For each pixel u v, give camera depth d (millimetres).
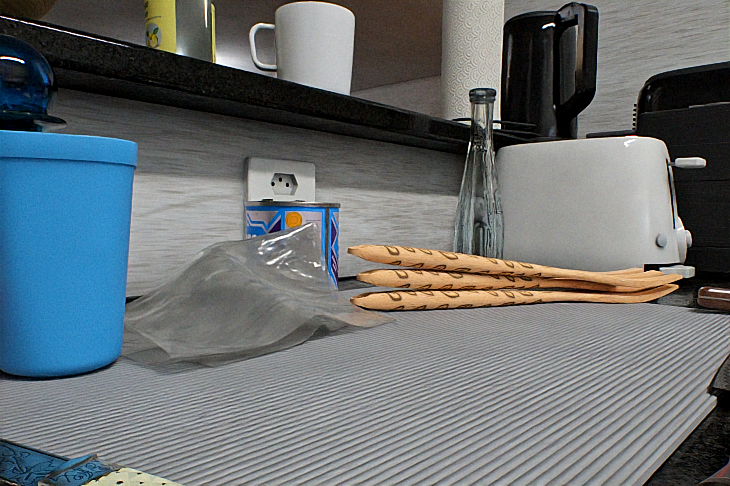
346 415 197
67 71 386
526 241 709
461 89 893
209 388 225
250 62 5021
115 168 234
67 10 3804
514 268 447
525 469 157
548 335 340
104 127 458
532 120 1024
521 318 397
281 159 593
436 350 296
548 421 194
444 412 202
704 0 1027
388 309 413
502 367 264
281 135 591
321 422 190
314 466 156
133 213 479
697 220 736
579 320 393
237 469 154
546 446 173
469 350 297
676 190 752
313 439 175
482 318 394
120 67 406
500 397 220
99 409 199
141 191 483
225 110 519
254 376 243
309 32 590
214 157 534
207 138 527
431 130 683
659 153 658
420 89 5504
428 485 146
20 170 217
